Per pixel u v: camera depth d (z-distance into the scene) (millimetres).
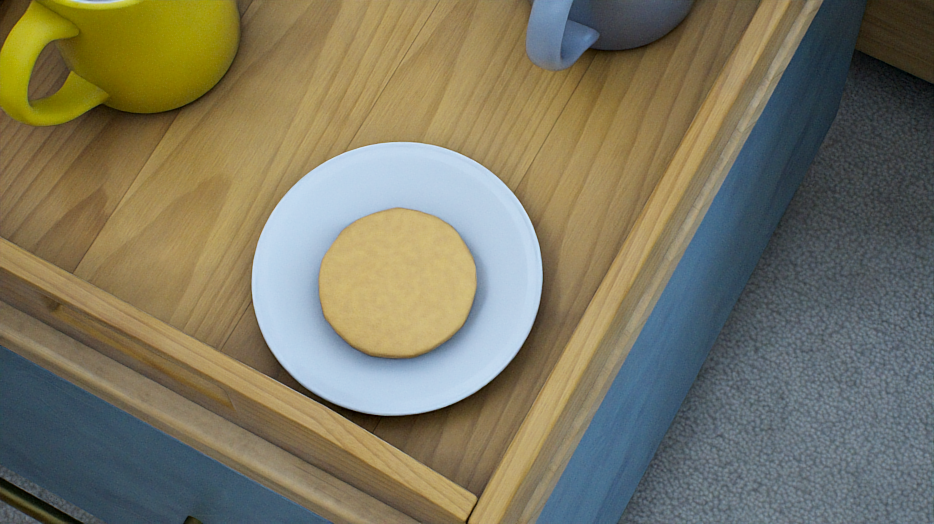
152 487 992
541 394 777
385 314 803
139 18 785
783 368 1292
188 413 822
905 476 1263
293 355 803
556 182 843
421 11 875
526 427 773
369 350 799
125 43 800
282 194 846
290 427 772
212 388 799
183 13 798
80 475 1078
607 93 857
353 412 810
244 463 815
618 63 862
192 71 839
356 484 800
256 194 847
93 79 837
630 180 842
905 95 1359
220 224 843
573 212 838
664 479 1269
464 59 866
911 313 1302
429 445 804
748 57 826
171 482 951
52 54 875
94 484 1080
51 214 847
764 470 1268
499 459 800
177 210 846
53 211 848
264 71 868
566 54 823
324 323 815
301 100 862
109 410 874
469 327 812
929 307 1303
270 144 855
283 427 779
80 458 1028
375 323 802
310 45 872
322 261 814
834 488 1262
